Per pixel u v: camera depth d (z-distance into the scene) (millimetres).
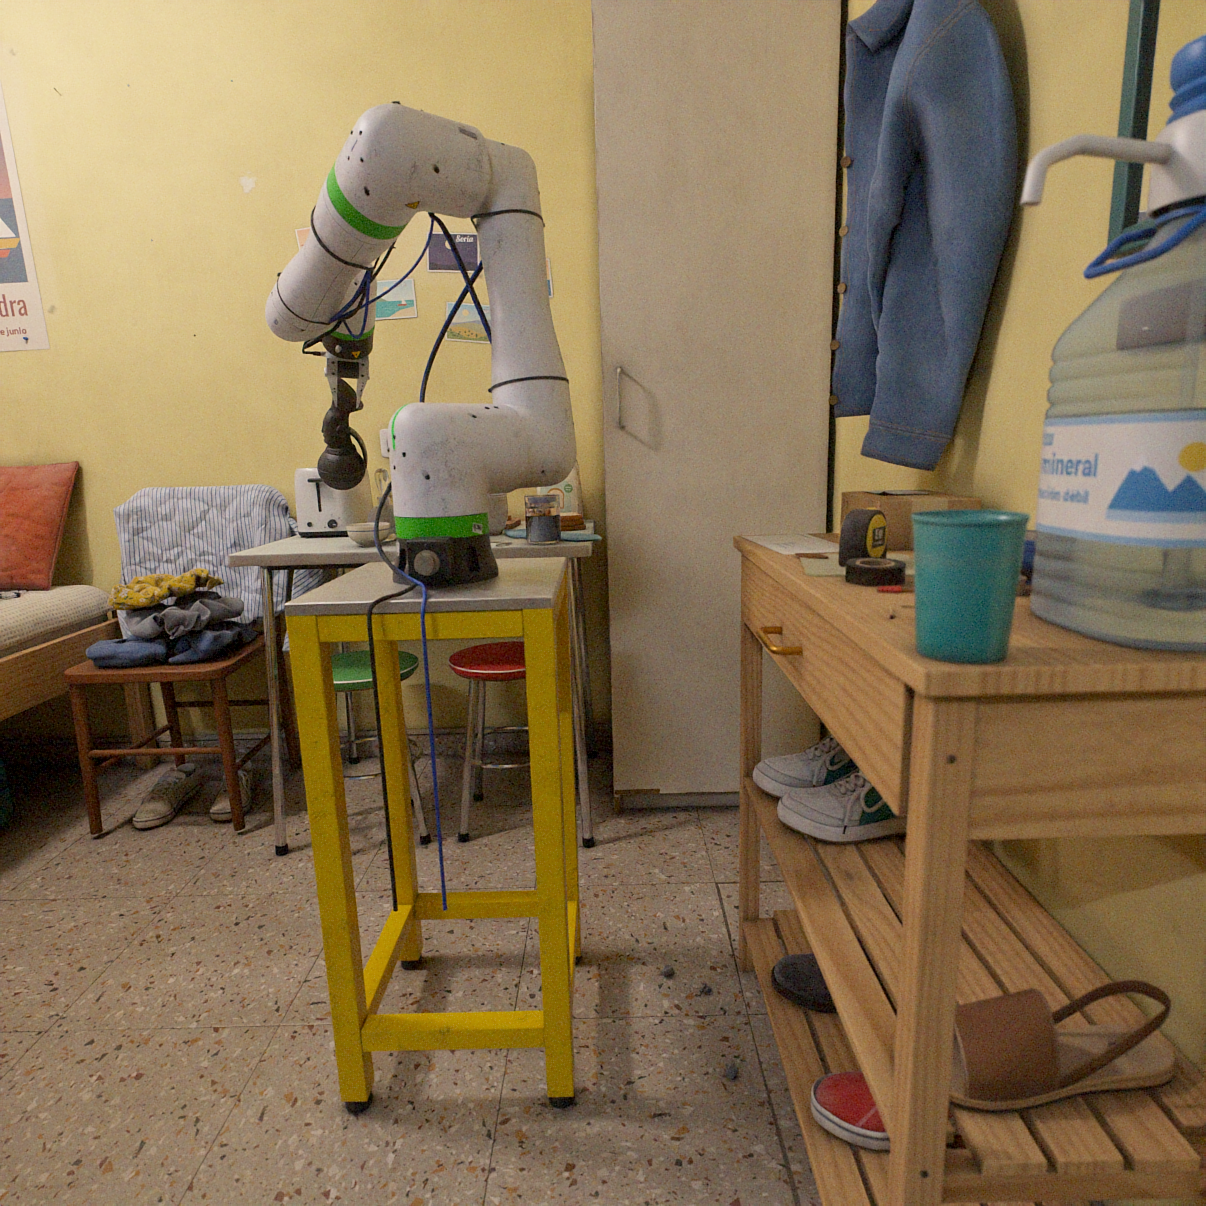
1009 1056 655
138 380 2224
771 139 1680
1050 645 565
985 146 974
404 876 1394
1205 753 543
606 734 2425
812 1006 1153
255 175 2116
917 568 540
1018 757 544
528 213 1154
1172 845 749
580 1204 981
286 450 2263
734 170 1692
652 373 1778
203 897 1691
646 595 1882
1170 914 755
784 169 1692
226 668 1891
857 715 676
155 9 2036
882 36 1079
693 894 1649
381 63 2061
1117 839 831
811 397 1788
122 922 1608
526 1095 1149
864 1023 758
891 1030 748
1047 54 920
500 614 978
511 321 1163
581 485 2283
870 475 1578
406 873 1393
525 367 1158
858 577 817
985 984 807
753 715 1305
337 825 1035
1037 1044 658
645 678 1924
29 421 2248
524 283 1160
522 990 1372
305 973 1433
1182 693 534
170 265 2162
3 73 2066
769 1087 1151
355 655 1943
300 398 2234
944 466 1231
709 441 1808
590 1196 992
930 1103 596
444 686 2407
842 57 1682
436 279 2169
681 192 1701
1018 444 1009
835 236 1768
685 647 1908
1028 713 537
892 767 594
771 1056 1208
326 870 1047
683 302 1747
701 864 1766
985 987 802
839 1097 949
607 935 1519
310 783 1022
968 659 523
